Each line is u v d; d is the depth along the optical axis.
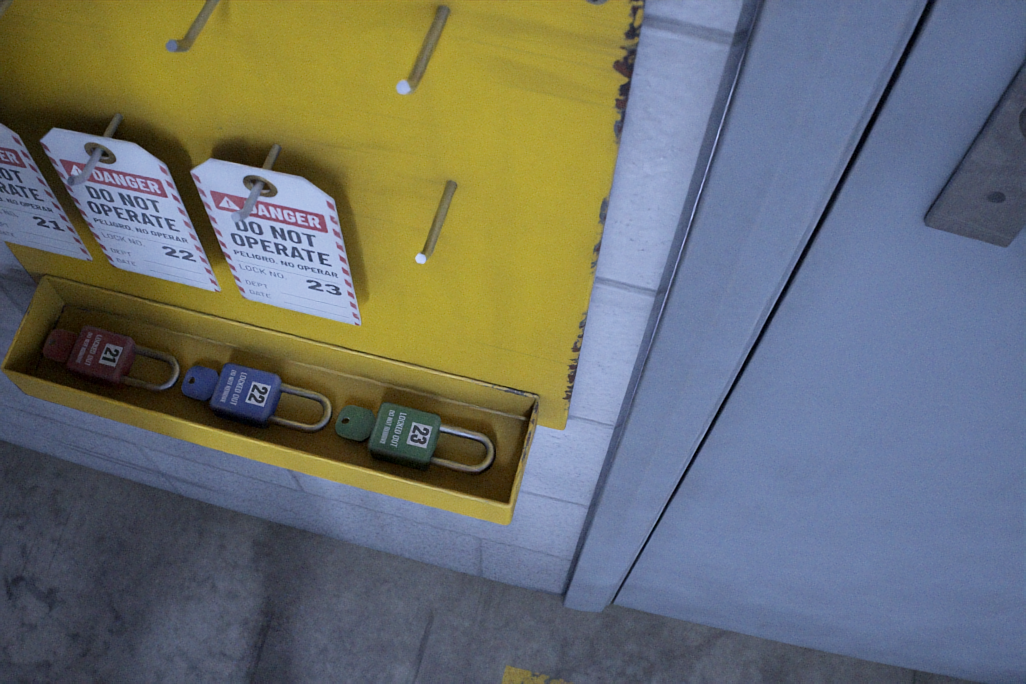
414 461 0.704
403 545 1.252
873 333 0.551
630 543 0.976
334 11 0.402
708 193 0.451
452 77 0.424
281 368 0.749
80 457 1.304
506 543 1.119
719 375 0.614
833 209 0.463
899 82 0.379
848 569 0.938
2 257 0.748
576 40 0.386
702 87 0.405
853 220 0.466
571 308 0.581
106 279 0.711
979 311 0.504
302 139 0.492
